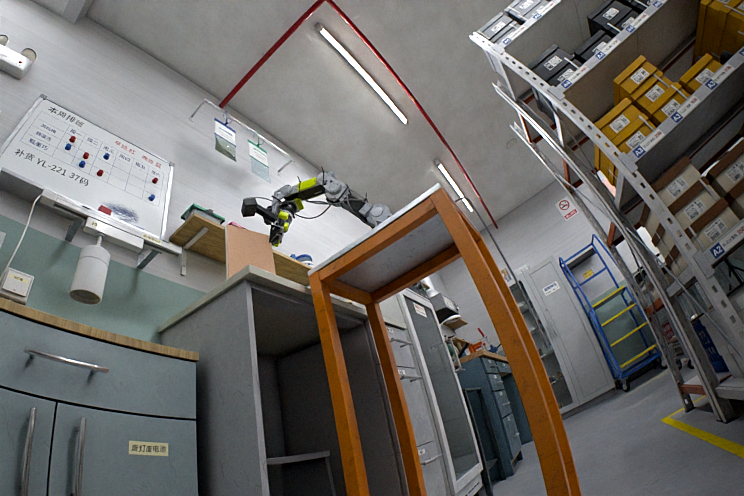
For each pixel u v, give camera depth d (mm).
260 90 2424
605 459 682
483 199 3634
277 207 1219
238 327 759
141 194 1354
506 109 2611
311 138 2808
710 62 390
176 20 1954
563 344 2502
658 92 583
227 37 2084
